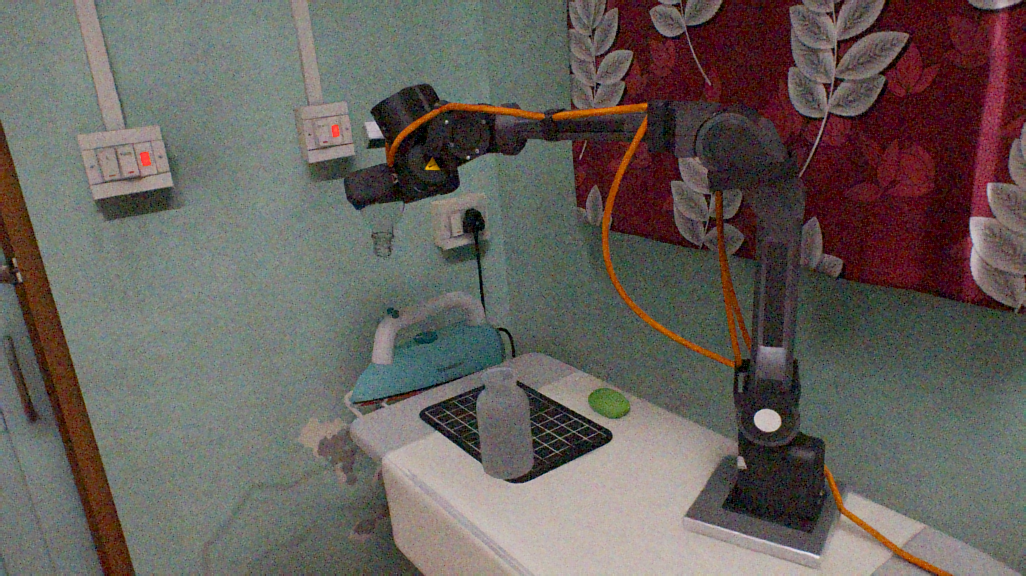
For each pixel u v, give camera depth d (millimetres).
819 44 726
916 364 845
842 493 821
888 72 681
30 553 1163
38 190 1002
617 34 946
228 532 1265
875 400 899
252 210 1178
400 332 1387
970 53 617
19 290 1062
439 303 1254
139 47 1039
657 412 1065
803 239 799
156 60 1055
